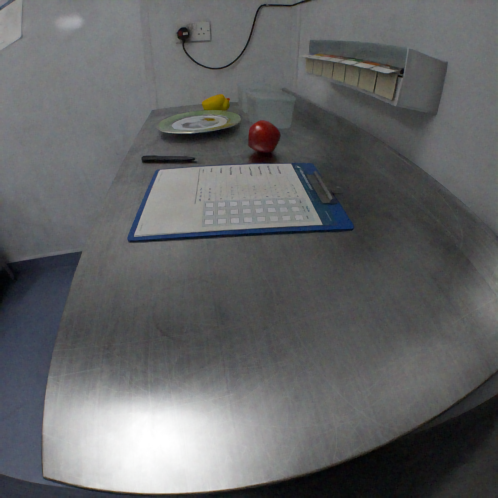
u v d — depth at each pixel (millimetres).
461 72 261
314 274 299
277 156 550
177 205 398
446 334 228
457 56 252
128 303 266
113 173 1153
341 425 175
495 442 78
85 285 282
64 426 161
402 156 443
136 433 169
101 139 1023
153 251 327
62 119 901
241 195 418
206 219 370
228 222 365
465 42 218
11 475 493
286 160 535
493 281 265
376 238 347
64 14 571
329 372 211
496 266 259
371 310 259
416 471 138
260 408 190
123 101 934
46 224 1240
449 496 56
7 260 1321
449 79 293
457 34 224
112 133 1018
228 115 765
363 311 259
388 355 219
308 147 599
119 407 184
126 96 922
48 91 791
